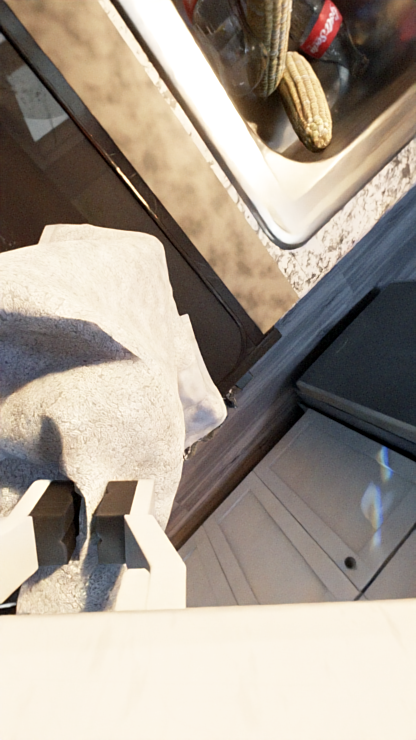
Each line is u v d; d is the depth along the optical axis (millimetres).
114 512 83
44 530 82
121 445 94
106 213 214
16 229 197
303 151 437
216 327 257
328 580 799
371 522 842
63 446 88
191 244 237
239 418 1344
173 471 107
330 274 1383
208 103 223
